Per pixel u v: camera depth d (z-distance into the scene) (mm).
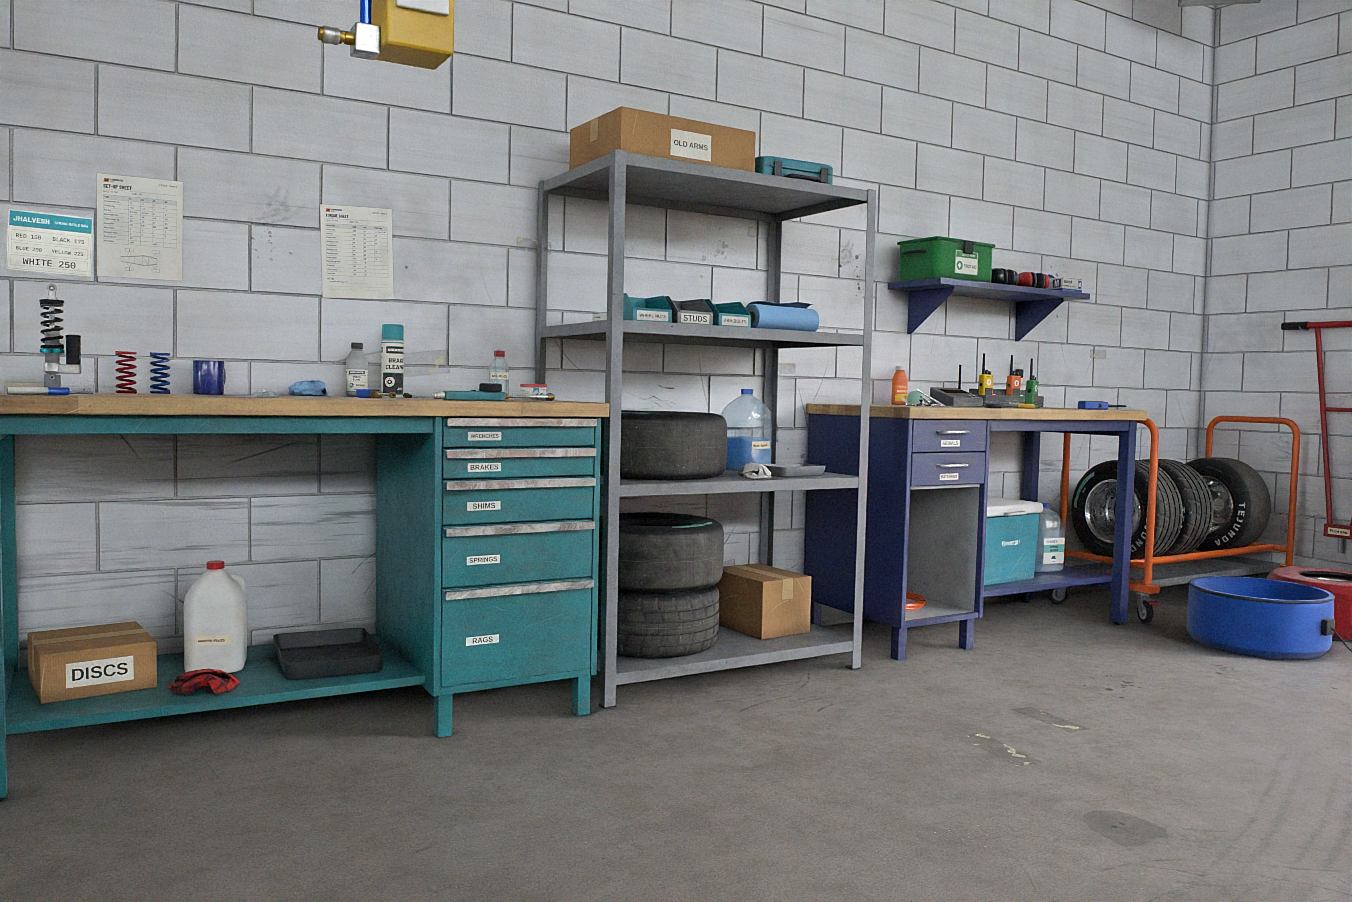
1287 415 4912
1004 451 4575
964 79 4317
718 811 2256
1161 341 5116
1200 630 3856
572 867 1974
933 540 3937
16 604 2621
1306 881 1954
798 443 3980
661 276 3625
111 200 2739
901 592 3539
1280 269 4933
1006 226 4497
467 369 3283
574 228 3443
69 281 2707
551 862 1993
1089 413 3958
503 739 2686
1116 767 2565
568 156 3416
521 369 3385
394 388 3054
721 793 2358
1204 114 5197
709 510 3788
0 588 2156
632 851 2050
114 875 1880
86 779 2329
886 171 4126
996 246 4472
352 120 3052
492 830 2131
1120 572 4180
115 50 2721
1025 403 4053
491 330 3316
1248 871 1996
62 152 2674
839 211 4015
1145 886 1932
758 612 3435
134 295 2783
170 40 2788
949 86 4275
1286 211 4902
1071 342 4764
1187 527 4366
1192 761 2613
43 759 2441
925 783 2442
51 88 2651
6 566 2603
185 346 2857
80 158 2696
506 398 2798
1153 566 4825
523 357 3378
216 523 2927
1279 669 3531
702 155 3149
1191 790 2417
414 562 2787
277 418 2429
